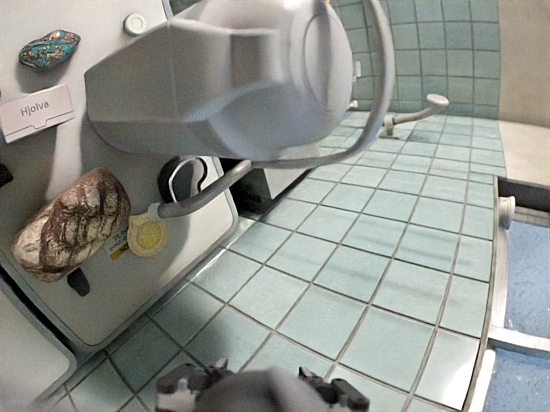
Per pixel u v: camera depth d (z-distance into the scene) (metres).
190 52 0.148
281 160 0.249
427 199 0.567
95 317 0.389
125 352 0.399
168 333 0.425
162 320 0.451
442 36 0.817
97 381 0.351
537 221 0.507
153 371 0.362
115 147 0.366
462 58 0.815
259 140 0.200
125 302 0.433
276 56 0.147
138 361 0.381
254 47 0.144
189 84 0.155
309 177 0.778
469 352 0.276
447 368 0.271
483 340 0.281
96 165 0.364
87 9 0.291
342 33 0.186
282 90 0.157
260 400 0.080
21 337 0.285
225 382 0.115
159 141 0.256
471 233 0.446
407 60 0.958
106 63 0.173
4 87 0.234
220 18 0.159
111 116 0.189
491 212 0.474
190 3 0.454
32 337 0.300
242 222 0.663
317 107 0.177
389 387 0.280
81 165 0.346
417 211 0.542
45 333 0.316
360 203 0.617
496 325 0.360
